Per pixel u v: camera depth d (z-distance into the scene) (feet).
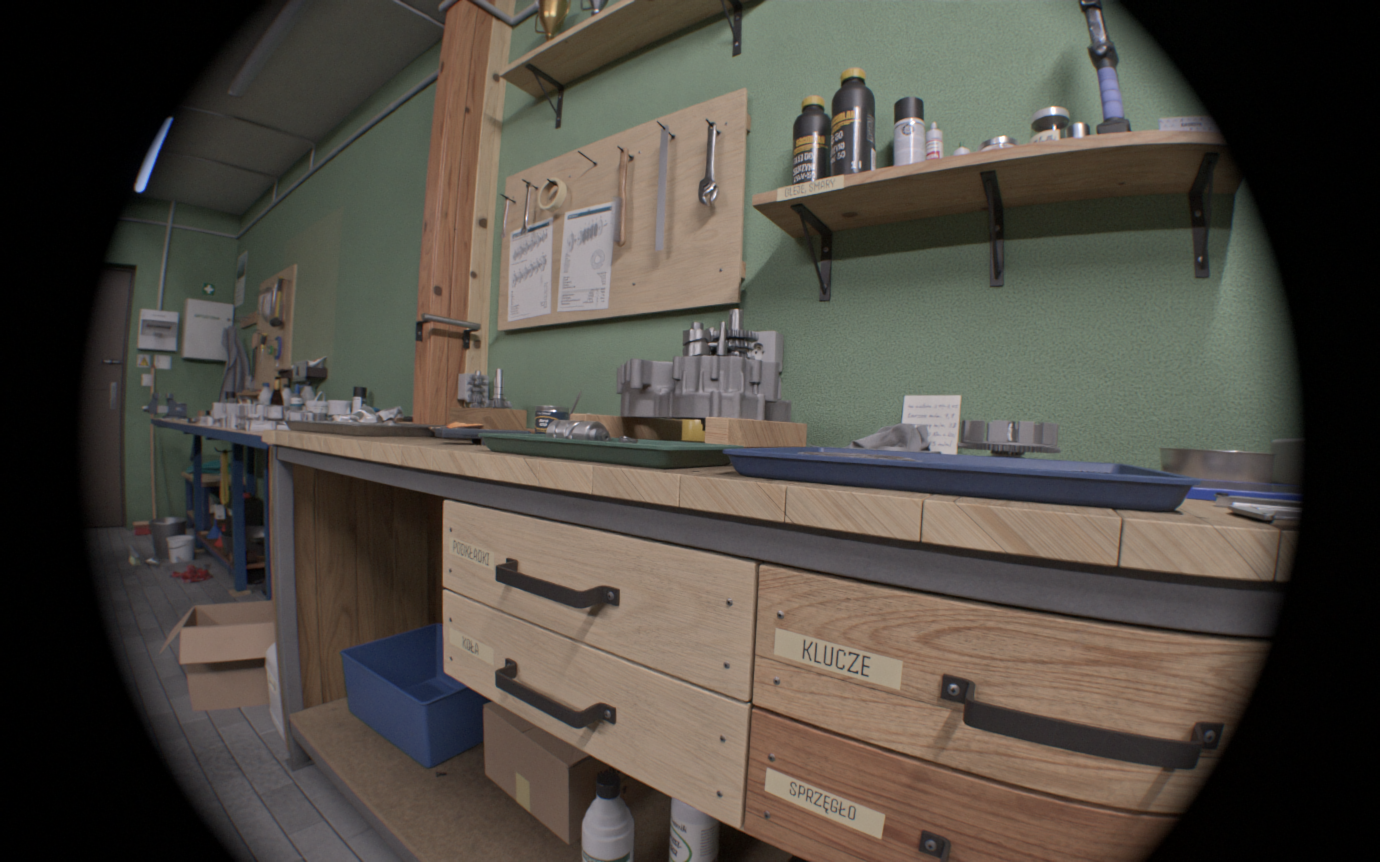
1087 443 2.853
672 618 1.742
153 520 9.655
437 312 5.496
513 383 5.764
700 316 4.364
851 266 3.645
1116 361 2.762
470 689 3.935
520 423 4.788
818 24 3.736
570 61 4.929
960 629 1.246
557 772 3.107
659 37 4.566
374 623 5.033
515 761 3.409
